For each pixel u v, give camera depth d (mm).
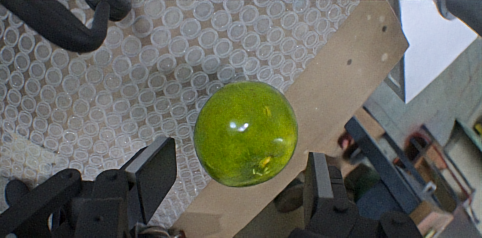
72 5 105
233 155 139
